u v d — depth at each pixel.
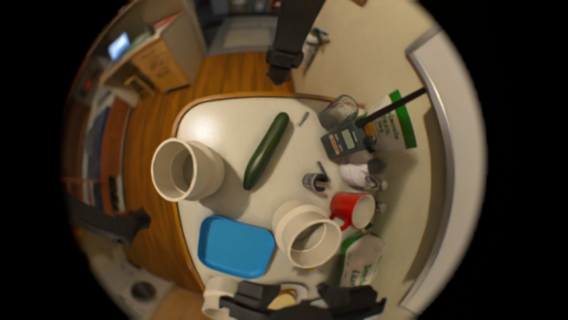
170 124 0.950
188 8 0.313
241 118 0.290
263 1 0.993
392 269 0.154
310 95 0.313
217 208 0.260
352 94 0.395
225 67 1.088
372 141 0.167
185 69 0.784
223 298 0.067
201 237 0.233
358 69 0.318
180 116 0.263
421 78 0.097
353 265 0.194
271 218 0.273
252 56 1.146
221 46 1.121
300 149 0.299
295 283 0.254
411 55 0.085
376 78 0.254
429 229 0.091
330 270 0.271
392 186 0.254
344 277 0.211
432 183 0.115
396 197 0.234
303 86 0.874
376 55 0.210
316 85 0.673
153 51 0.376
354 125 0.183
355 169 0.251
